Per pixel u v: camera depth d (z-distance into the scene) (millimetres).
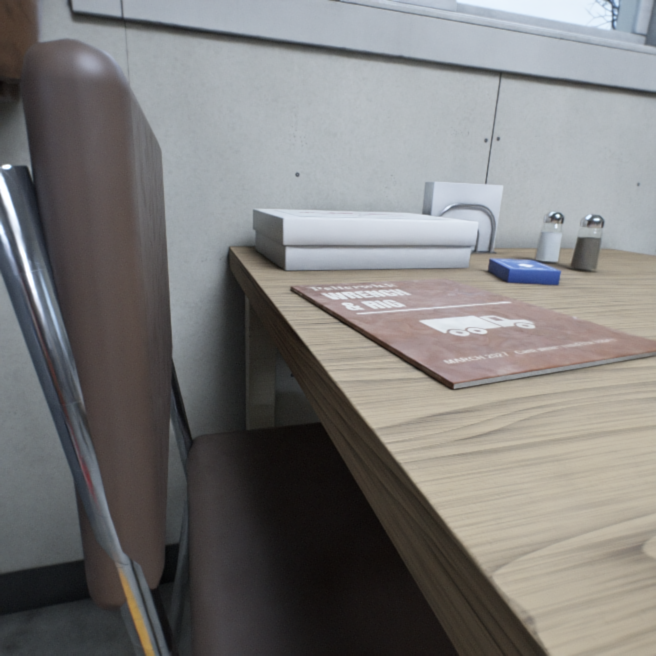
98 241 189
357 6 778
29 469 855
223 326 884
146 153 275
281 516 521
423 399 251
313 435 695
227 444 660
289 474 598
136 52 717
